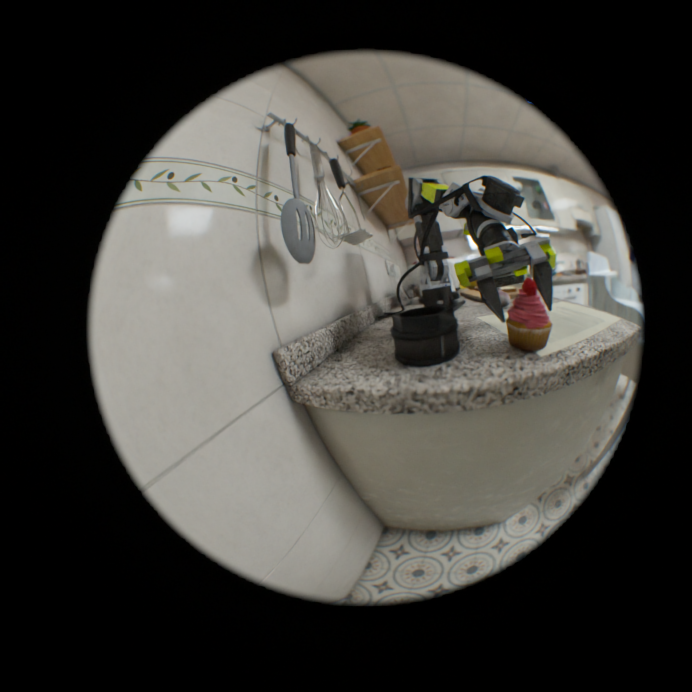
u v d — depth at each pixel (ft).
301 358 0.728
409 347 0.619
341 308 1.243
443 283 1.527
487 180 0.444
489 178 0.422
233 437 0.384
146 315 0.178
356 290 1.533
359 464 0.776
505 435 0.436
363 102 1.411
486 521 0.656
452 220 4.190
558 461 0.297
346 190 1.618
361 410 0.545
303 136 0.642
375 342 1.015
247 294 0.555
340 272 1.292
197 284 0.354
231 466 0.323
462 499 0.622
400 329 0.634
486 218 0.603
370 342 1.038
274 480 0.453
